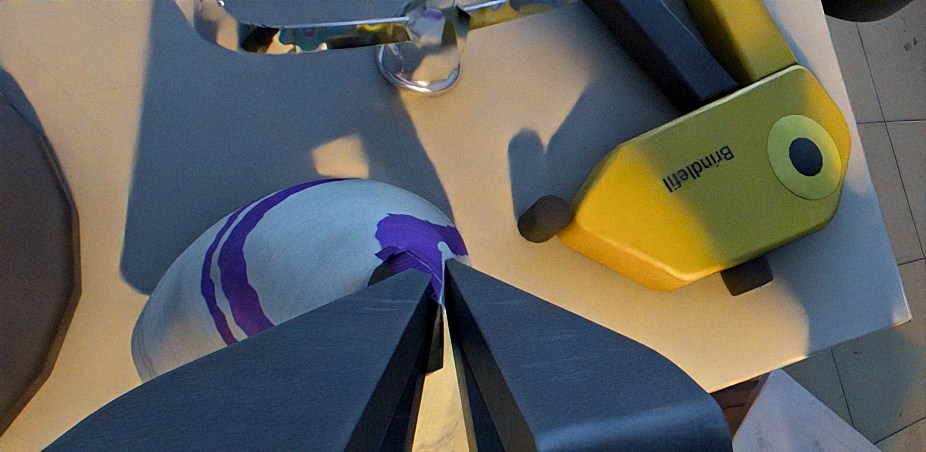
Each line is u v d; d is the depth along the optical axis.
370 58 0.276
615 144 0.340
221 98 0.242
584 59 0.338
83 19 0.223
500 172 0.300
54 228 0.201
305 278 0.132
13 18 0.212
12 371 0.190
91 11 0.225
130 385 0.212
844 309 0.418
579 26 0.340
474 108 0.299
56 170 0.208
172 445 0.055
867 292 0.434
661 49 0.338
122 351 0.213
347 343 0.079
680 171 0.323
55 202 0.202
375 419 0.072
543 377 0.077
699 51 0.353
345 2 0.274
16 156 0.199
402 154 0.276
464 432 0.270
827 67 0.454
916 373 1.720
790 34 0.437
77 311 0.208
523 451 0.069
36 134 0.204
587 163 0.328
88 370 0.207
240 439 0.057
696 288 0.353
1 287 0.191
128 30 0.230
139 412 0.058
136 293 0.218
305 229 0.143
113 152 0.221
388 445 0.094
